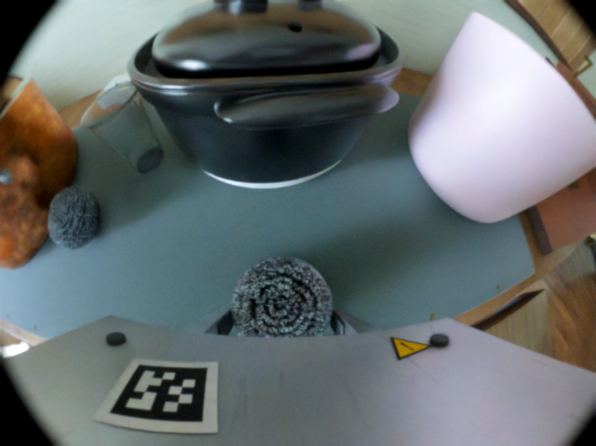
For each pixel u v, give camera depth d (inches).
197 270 6.44
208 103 3.03
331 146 5.43
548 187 4.16
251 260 6.86
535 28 6.50
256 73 3.19
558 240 7.56
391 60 4.99
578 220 6.00
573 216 6.36
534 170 4.04
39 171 3.82
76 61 6.52
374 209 8.26
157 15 7.31
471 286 7.52
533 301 10.22
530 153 3.81
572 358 33.49
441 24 10.42
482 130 4.77
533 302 10.19
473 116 4.83
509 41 2.53
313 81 2.98
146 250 6.36
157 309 5.67
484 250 8.35
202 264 6.55
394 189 8.81
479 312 7.20
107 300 5.31
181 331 2.01
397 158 9.60
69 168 5.81
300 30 3.04
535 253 9.14
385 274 7.28
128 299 5.55
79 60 6.64
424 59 14.22
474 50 3.76
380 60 4.72
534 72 2.41
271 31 2.79
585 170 2.84
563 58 7.52
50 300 4.38
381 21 11.02
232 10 2.75
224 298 6.25
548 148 3.25
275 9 2.86
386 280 7.19
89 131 8.12
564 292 45.38
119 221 6.54
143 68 3.77
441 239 8.19
